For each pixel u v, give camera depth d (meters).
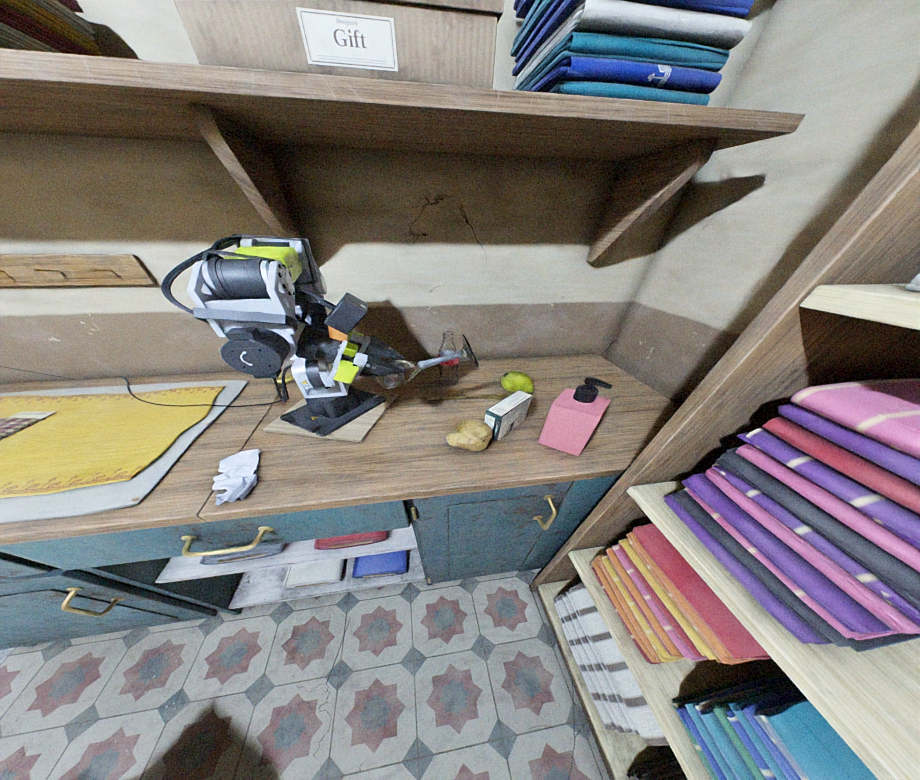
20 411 0.611
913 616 0.208
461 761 0.674
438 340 0.840
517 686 0.785
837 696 0.247
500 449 0.541
